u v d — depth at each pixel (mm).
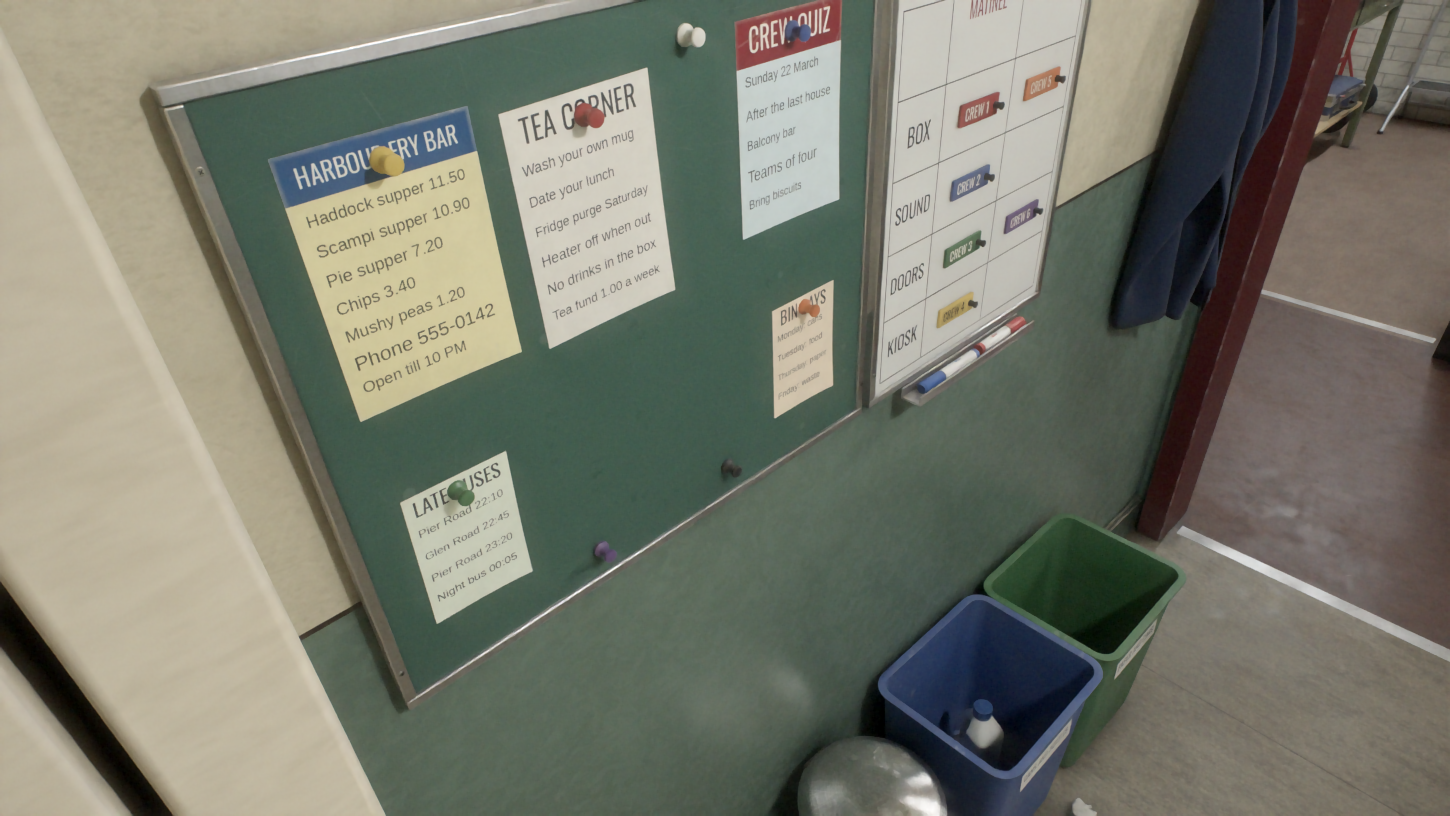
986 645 1845
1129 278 1675
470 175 680
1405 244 3864
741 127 855
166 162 550
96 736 638
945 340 1312
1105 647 2057
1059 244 1476
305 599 745
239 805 98
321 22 578
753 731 1418
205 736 91
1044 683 1765
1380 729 1960
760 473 1111
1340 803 1827
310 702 99
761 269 961
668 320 893
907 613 1663
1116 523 2389
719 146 846
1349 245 3883
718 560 1152
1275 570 2355
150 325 580
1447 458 2691
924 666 1750
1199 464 2427
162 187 553
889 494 1414
